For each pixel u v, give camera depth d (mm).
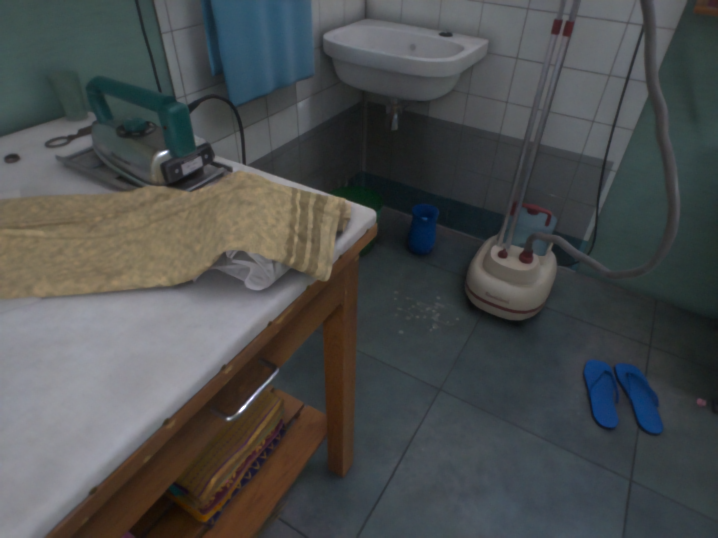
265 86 1329
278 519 1155
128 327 527
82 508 410
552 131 1692
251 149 1504
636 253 1786
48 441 419
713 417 1437
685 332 1714
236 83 1234
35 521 371
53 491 386
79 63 970
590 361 1568
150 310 549
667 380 1540
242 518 976
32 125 933
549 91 1317
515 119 1735
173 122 678
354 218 719
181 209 602
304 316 714
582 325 1719
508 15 1563
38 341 507
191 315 546
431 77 1426
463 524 1163
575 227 1844
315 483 1226
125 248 612
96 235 636
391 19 1766
